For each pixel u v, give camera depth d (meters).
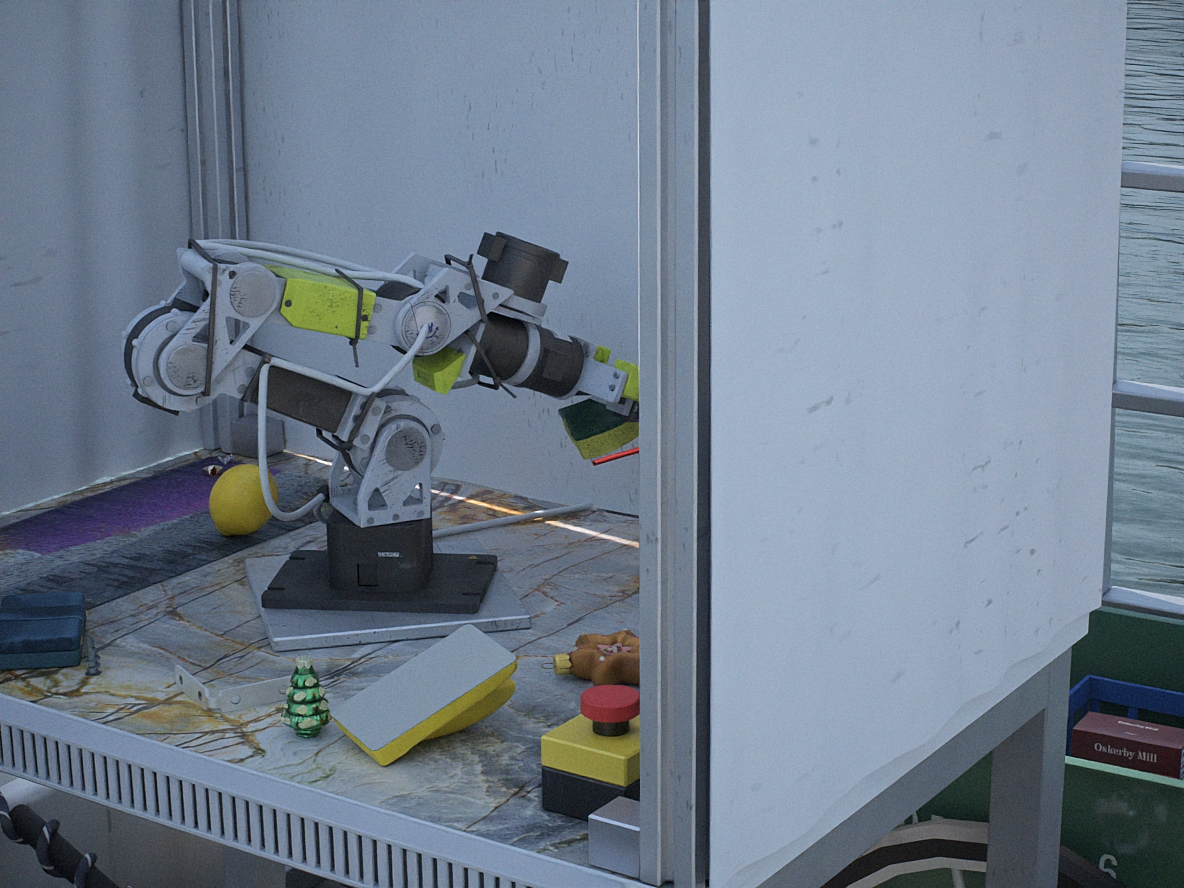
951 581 1.643
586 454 2.005
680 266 1.309
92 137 2.222
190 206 2.344
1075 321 1.788
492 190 2.178
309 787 1.574
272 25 2.278
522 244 1.899
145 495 2.238
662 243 1.317
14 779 3.184
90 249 2.242
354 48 2.234
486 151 2.172
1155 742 2.429
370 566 1.900
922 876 2.324
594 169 2.107
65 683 1.758
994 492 1.693
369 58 2.226
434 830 1.511
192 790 1.599
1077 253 1.769
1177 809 2.154
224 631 1.870
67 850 3.017
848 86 1.407
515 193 2.159
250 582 1.972
